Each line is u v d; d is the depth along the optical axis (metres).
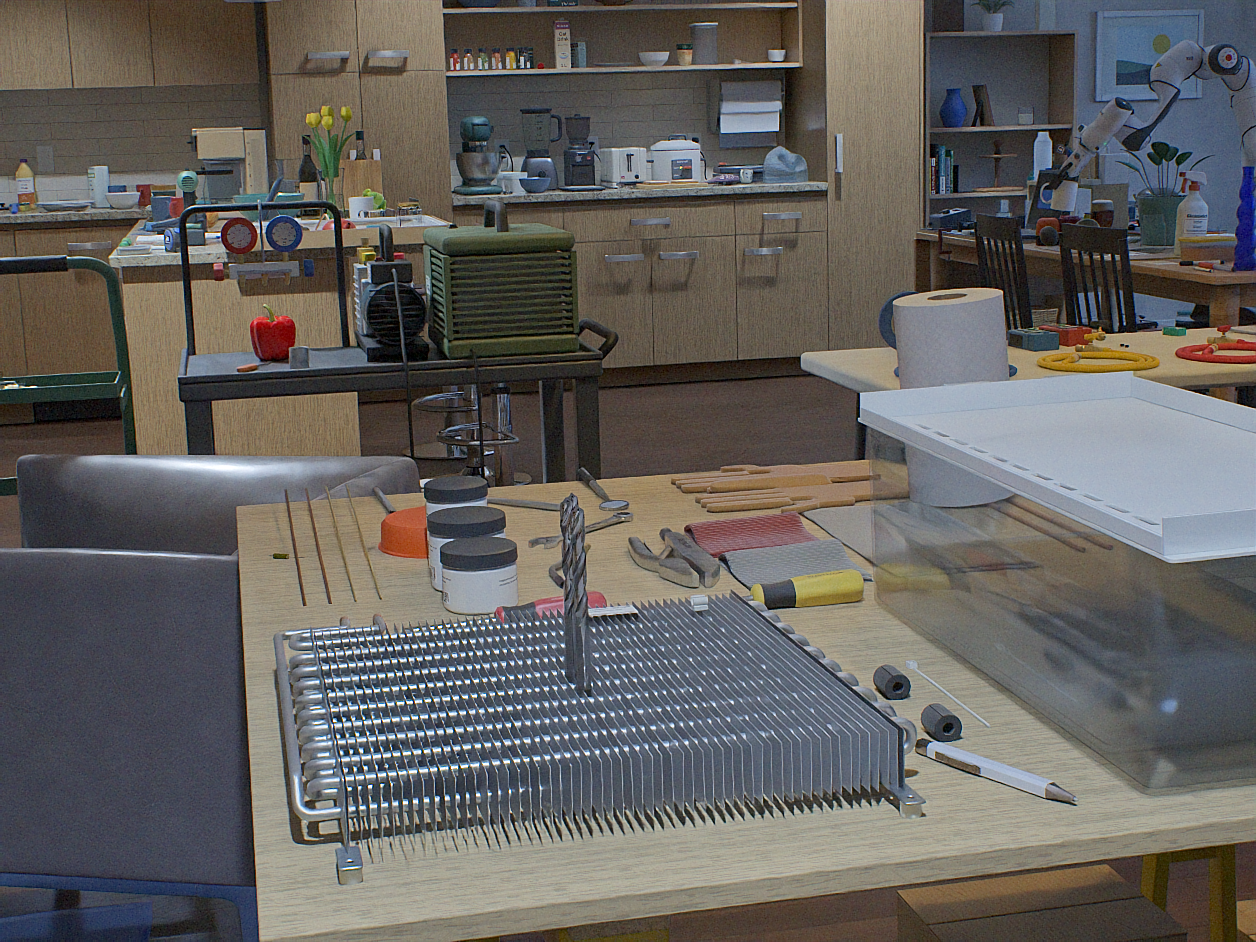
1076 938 2.230
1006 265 6.119
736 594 1.547
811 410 7.688
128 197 7.918
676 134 8.620
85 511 2.900
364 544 1.916
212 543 2.807
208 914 2.937
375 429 7.550
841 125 8.442
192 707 2.260
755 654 1.376
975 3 8.944
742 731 1.201
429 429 7.509
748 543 1.894
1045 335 3.783
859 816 1.169
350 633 1.504
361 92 7.941
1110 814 1.160
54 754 2.313
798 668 1.336
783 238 8.480
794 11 8.704
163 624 2.248
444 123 8.043
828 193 8.488
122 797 2.306
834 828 1.151
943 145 9.206
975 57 9.159
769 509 2.080
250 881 2.299
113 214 7.793
